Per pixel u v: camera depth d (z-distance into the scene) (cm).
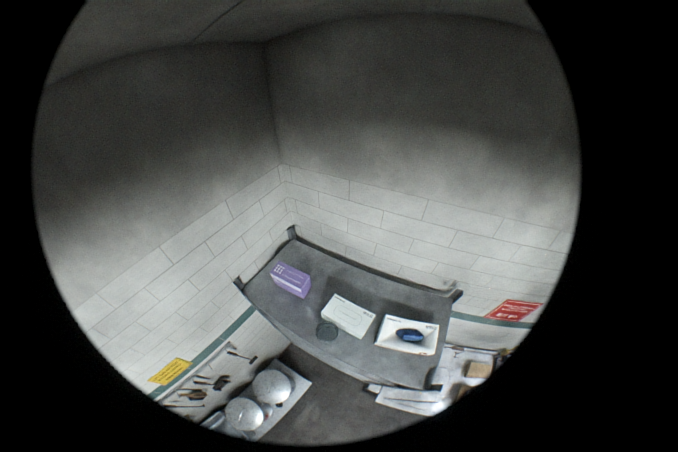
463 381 38.1
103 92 23.6
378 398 52.8
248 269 79.4
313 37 49.5
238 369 80.5
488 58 24.4
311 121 65.7
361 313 53.0
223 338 68.0
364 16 38.0
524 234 29.9
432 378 25.8
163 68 35.5
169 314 43.7
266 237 87.0
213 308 62.4
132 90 30.2
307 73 57.3
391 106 46.7
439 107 38.5
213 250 61.3
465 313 55.1
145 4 12.8
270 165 80.5
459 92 33.4
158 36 25.4
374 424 51.0
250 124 66.7
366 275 75.4
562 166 16.8
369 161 59.0
